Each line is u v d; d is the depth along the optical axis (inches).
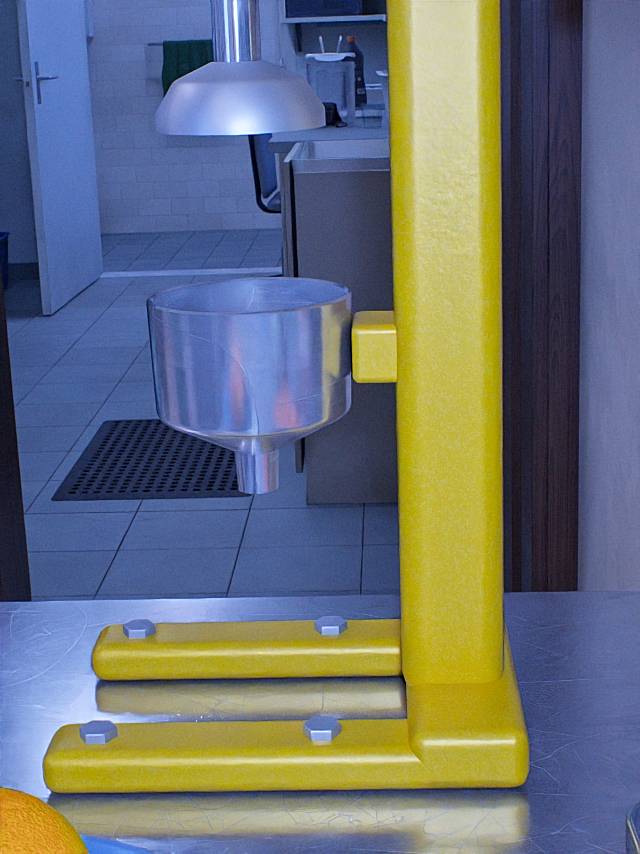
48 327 256.87
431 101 26.20
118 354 233.92
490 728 27.20
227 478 168.00
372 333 27.63
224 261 319.86
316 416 27.47
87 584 138.20
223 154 363.00
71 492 164.98
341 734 27.85
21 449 183.21
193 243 347.42
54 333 251.68
